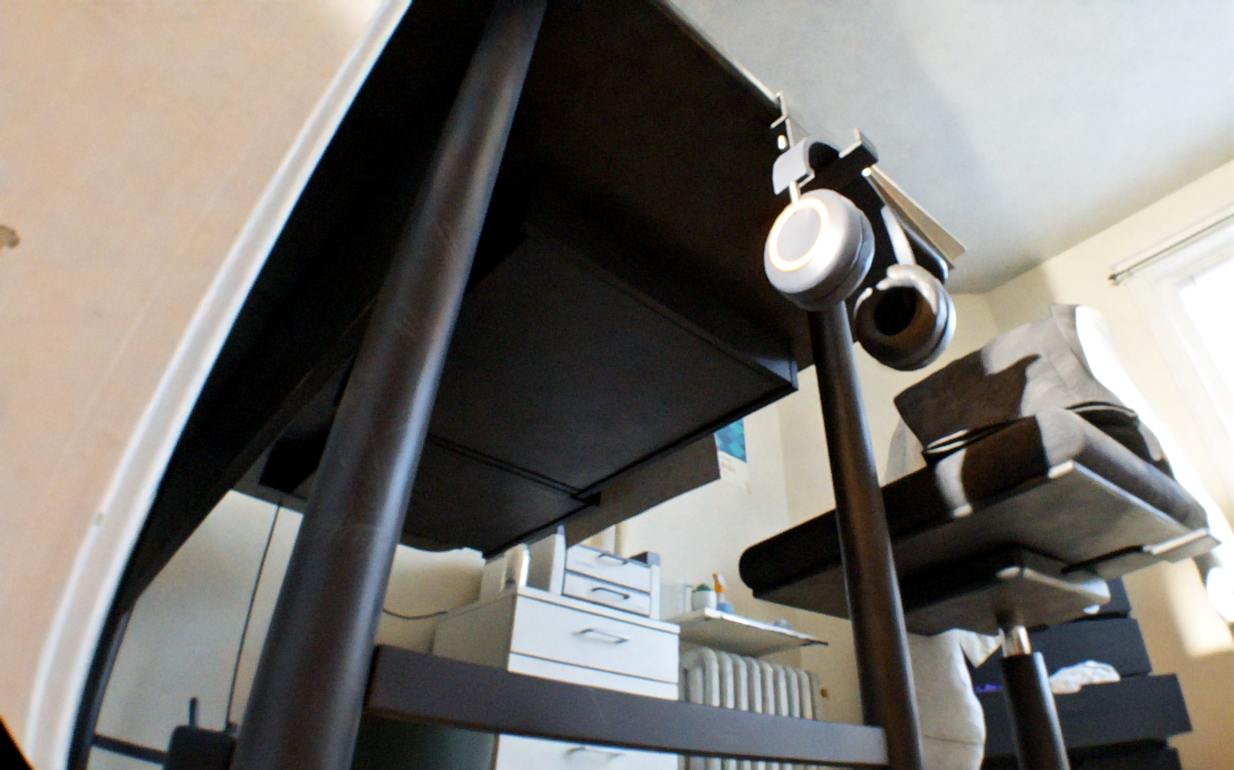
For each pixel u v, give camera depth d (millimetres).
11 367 139
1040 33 2662
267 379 640
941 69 2803
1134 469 625
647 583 1808
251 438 553
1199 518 718
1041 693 683
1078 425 574
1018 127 3024
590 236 759
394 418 289
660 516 2522
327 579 241
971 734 900
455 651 1598
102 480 144
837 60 2776
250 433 571
